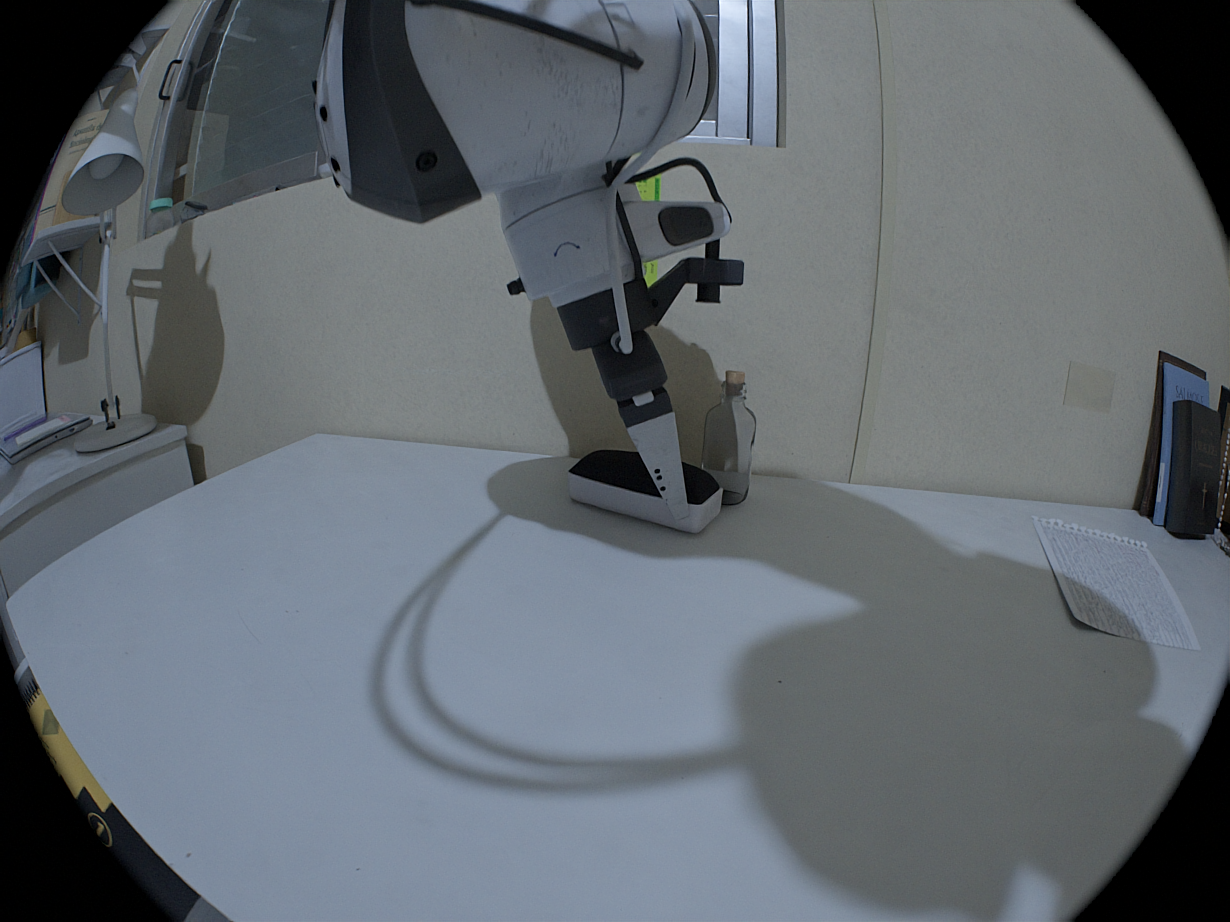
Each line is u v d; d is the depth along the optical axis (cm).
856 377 42.1
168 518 29.9
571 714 18.1
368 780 13.9
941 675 19.6
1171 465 32.7
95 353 61.9
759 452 45.9
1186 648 15.8
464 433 50.8
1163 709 12.6
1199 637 15.9
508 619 23.8
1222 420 27.5
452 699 18.3
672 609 25.3
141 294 54.9
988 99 31.0
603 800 14.4
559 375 47.1
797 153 37.1
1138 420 36.2
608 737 17.1
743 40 42.9
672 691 19.6
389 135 13.6
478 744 16.3
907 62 31.9
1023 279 35.9
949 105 32.4
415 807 13.3
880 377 41.6
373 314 48.7
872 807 13.5
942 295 38.2
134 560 23.7
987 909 8.1
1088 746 13.2
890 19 30.6
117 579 21.2
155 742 12.1
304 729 15.5
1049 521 35.5
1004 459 41.2
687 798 14.5
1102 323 34.7
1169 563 26.2
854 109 34.7
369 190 15.9
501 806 13.8
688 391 45.4
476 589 26.2
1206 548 27.0
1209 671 12.1
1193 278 28.3
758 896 10.8
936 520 36.4
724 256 41.1
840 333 41.2
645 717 18.1
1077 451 39.1
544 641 22.4
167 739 12.6
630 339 23.7
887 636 22.7
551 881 11.4
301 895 9.0
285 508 33.8
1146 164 26.2
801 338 42.0
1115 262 32.3
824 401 43.3
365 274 47.4
